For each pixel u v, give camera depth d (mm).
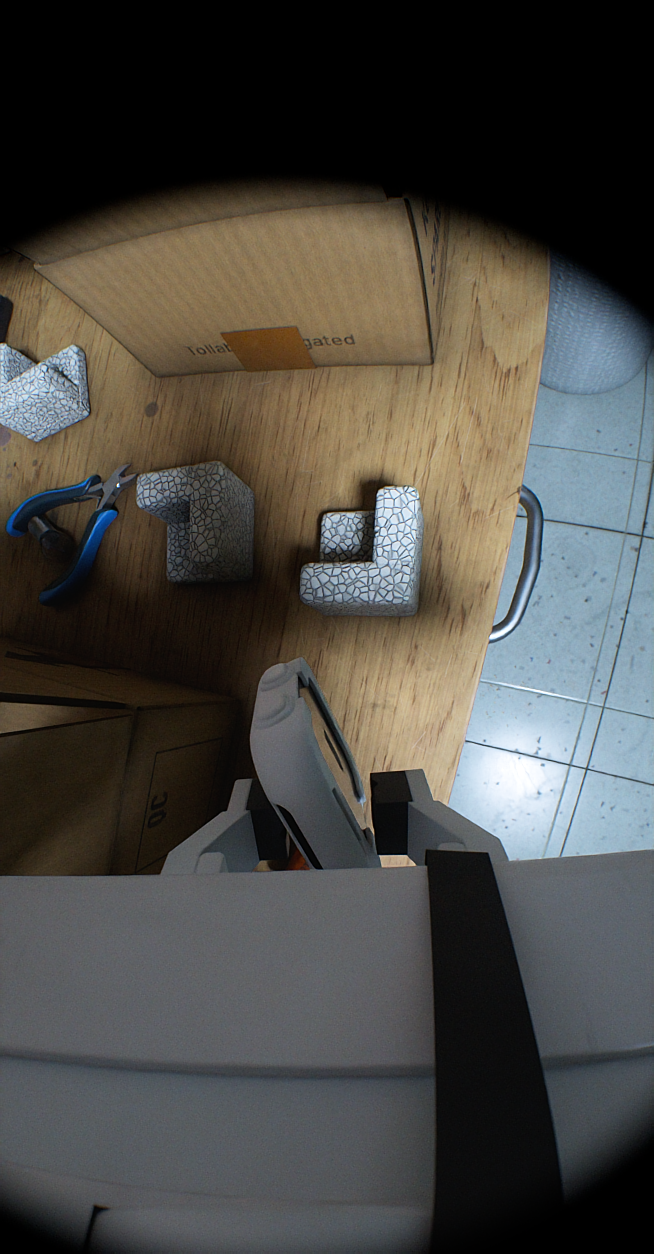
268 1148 54
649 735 949
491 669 1047
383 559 231
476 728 1068
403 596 230
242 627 312
